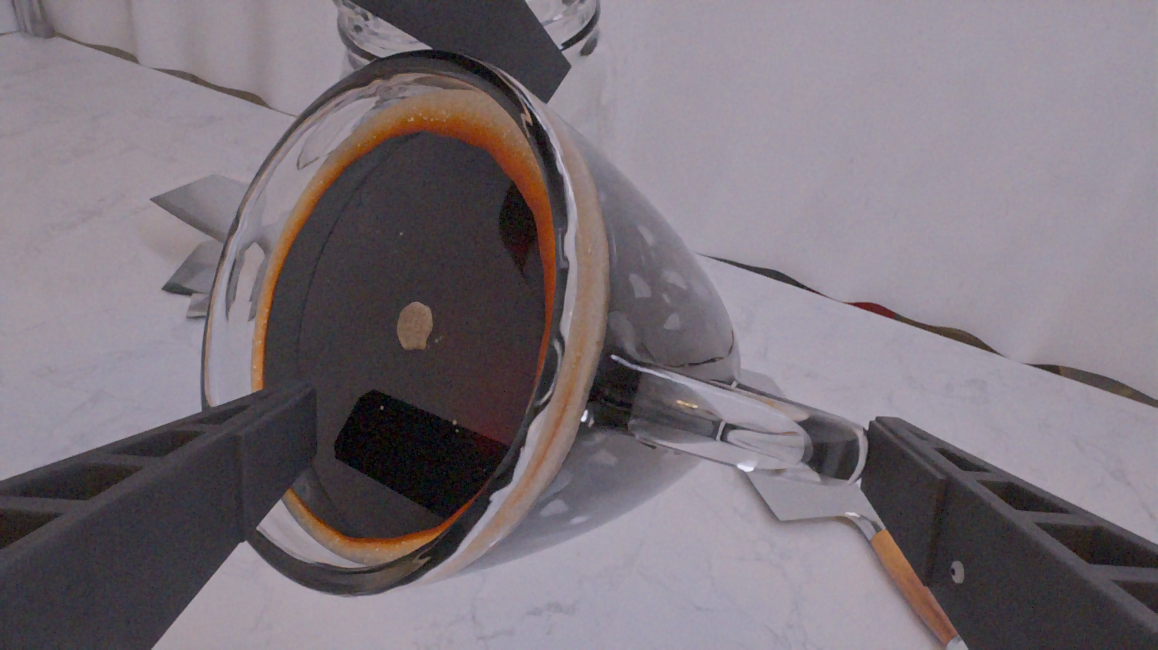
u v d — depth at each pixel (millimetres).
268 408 109
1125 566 80
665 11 819
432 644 467
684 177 885
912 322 1602
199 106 989
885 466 116
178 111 967
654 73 857
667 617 512
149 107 961
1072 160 756
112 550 75
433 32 137
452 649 467
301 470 120
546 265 110
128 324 643
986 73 741
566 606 505
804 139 824
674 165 886
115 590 76
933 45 729
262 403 110
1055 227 784
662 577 536
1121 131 720
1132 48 696
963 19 709
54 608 67
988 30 717
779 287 887
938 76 739
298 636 457
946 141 782
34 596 65
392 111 134
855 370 780
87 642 72
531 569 522
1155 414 815
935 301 863
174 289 682
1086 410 798
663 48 839
